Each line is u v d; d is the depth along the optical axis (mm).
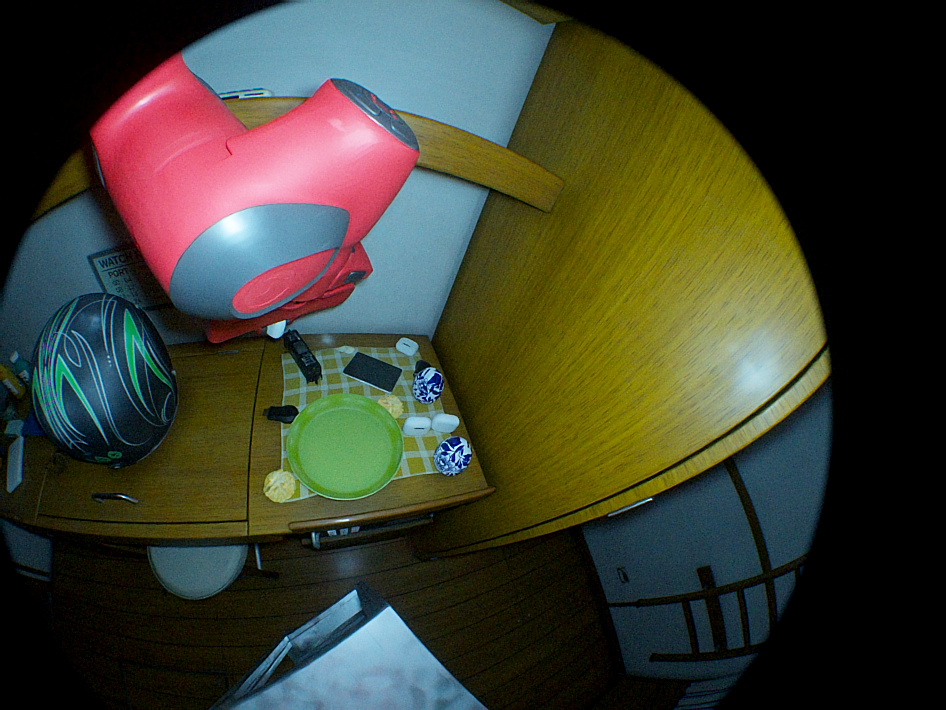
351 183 103
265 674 363
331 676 239
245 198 71
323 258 132
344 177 97
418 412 530
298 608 793
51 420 142
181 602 646
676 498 712
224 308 103
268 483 350
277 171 74
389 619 307
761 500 363
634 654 708
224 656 589
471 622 897
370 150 89
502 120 270
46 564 354
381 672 257
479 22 110
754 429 99
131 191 52
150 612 563
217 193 64
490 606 952
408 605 900
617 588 921
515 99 234
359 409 489
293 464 381
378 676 253
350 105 70
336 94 66
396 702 233
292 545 931
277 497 350
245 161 66
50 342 132
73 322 157
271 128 65
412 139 98
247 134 62
